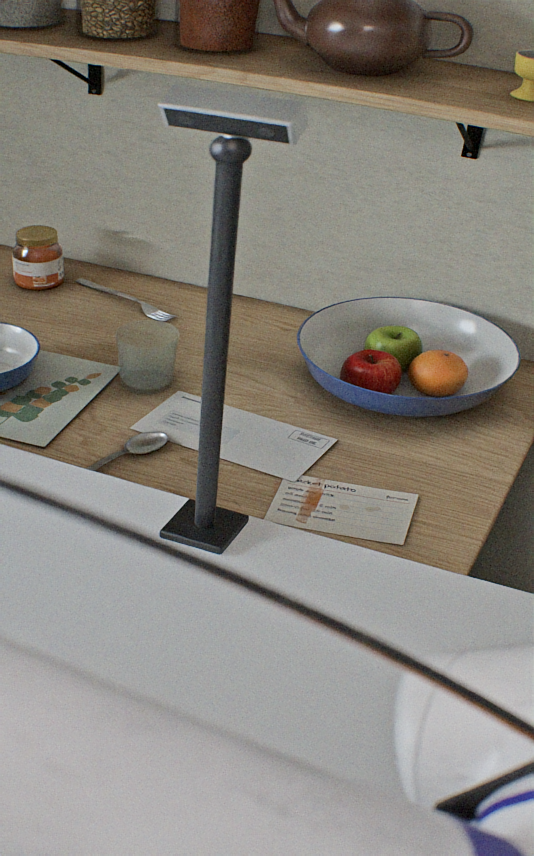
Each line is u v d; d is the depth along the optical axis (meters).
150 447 1.358
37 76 1.545
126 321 1.609
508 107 1.172
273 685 0.888
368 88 1.192
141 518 1.052
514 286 1.517
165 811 0.274
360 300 1.547
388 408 1.380
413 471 1.352
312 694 0.882
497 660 0.475
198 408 1.432
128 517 1.052
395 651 0.361
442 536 1.254
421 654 0.926
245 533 1.044
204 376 0.894
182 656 0.909
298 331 1.463
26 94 1.575
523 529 1.835
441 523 1.273
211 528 1.030
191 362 1.527
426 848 0.312
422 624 0.956
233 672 0.898
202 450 0.955
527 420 1.458
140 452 1.338
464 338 1.548
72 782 0.265
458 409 1.393
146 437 1.371
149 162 1.587
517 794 0.413
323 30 1.180
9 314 1.608
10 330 1.464
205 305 1.661
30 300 1.645
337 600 0.976
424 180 1.451
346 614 0.962
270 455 1.357
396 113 1.395
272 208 1.570
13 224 1.765
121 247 1.720
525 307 1.534
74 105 1.560
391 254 1.553
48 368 1.486
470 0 1.250
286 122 0.698
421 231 1.509
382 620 0.958
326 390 1.489
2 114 1.616
